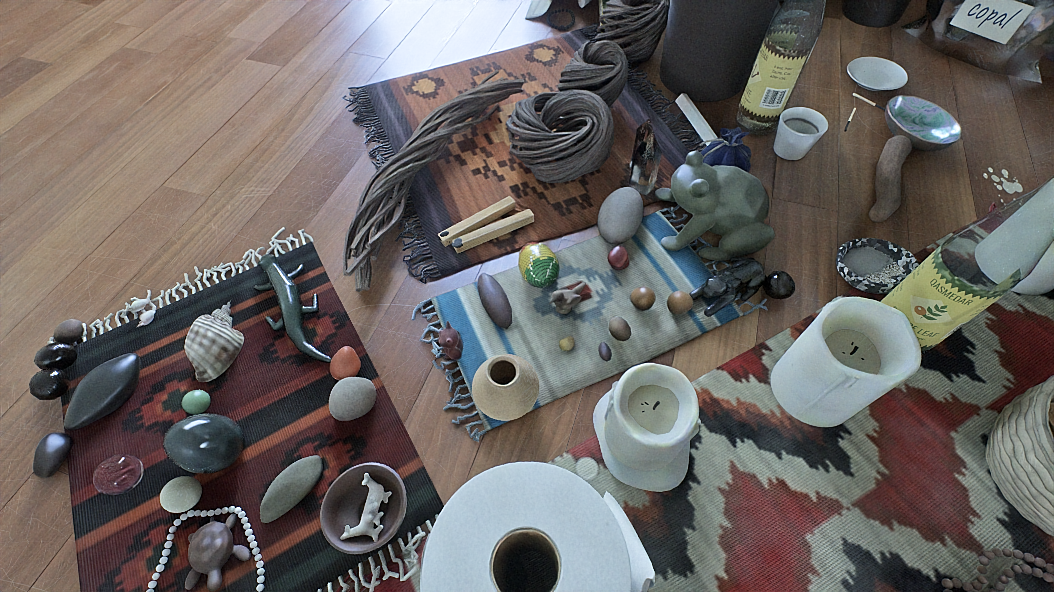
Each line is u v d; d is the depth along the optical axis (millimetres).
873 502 412
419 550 403
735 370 480
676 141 662
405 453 446
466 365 492
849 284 534
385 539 378
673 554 396
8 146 704
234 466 444
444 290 546
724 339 503
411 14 867
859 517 406
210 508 425
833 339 412
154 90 767
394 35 832
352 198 627
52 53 833
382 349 508
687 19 631
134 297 549
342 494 411
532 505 315
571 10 858
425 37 826
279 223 608
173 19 882
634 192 583
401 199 611
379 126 699
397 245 583
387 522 405
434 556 300
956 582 374
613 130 619
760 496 417
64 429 468
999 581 377
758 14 606
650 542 401
